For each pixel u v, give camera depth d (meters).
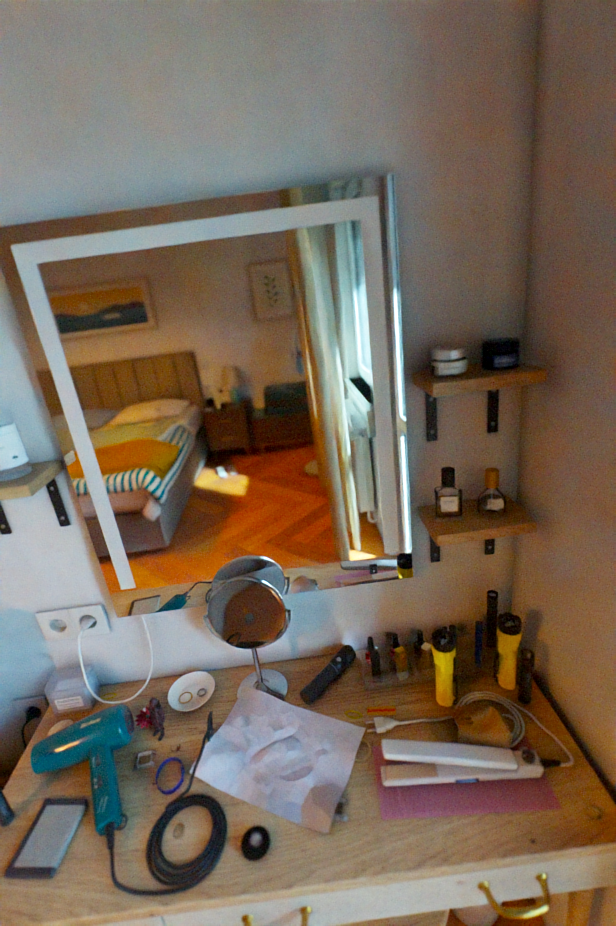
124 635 1.080
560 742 0.846
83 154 0.742
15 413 0.883
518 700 0.942
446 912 0.881
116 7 0.680
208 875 0.725
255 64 0.712
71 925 0.696
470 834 0.731
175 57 0.704
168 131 0.737
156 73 0.710
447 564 1.056
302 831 0.766
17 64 0.697
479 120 0.753
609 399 0.667
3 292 0.807
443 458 0.962
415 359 0.886
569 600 0.848
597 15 0.592
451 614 1.107
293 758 0.887
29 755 0.967
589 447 0.728
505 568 1.068
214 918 0.729
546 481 0.871
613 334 0.641
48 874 0.745
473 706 0.910
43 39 0.688
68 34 0.688
